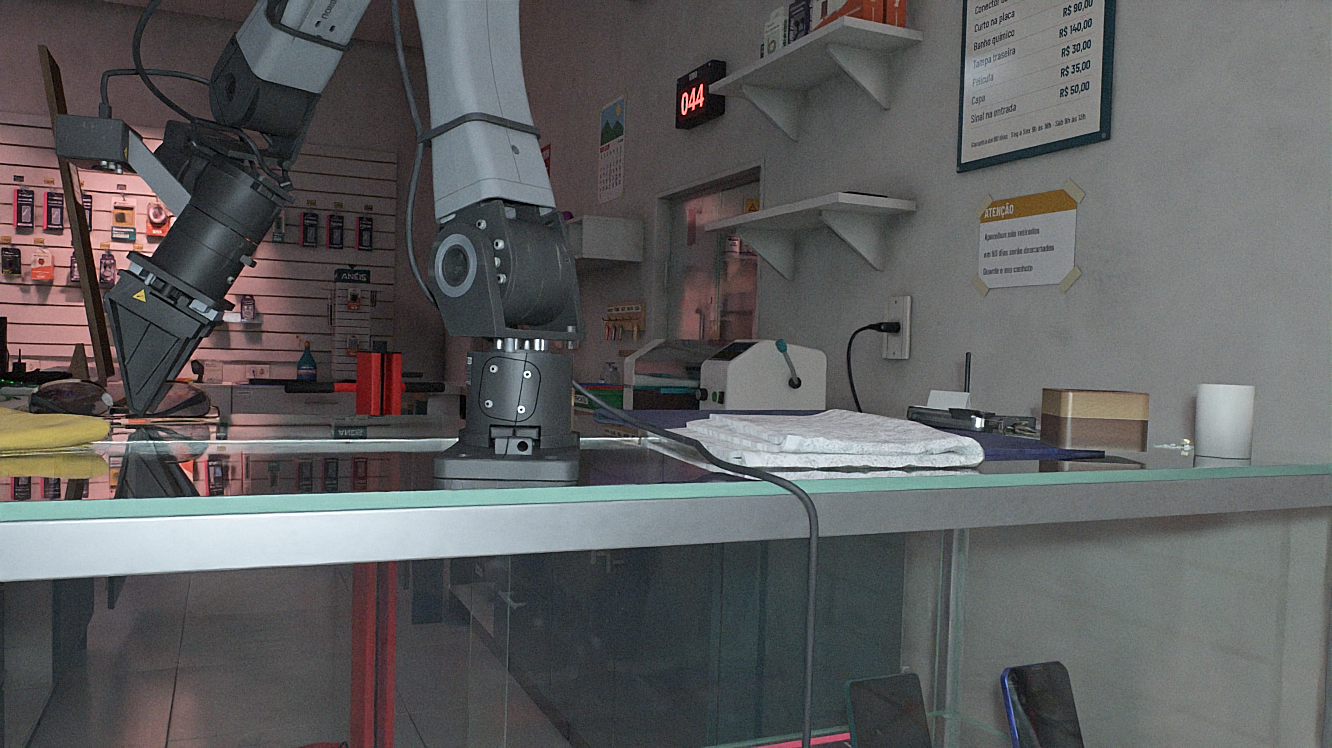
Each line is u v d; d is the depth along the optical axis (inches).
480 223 22.58
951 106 69.31
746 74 82.41
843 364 81.01
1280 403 47.24
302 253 214.28
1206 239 50.99
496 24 24.17
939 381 70.09
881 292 76.45
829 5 75.82
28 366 194.32
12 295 192.37
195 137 30.75
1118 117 56.19
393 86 221.26
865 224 75.30
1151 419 53.91
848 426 27.61
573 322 24.01
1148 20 54.39
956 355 68.49
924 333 71.67
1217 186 50.45
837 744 40.30
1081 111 58.18
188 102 204.32
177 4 197.95
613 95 130.37
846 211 74.17
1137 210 54.94
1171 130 52.98
